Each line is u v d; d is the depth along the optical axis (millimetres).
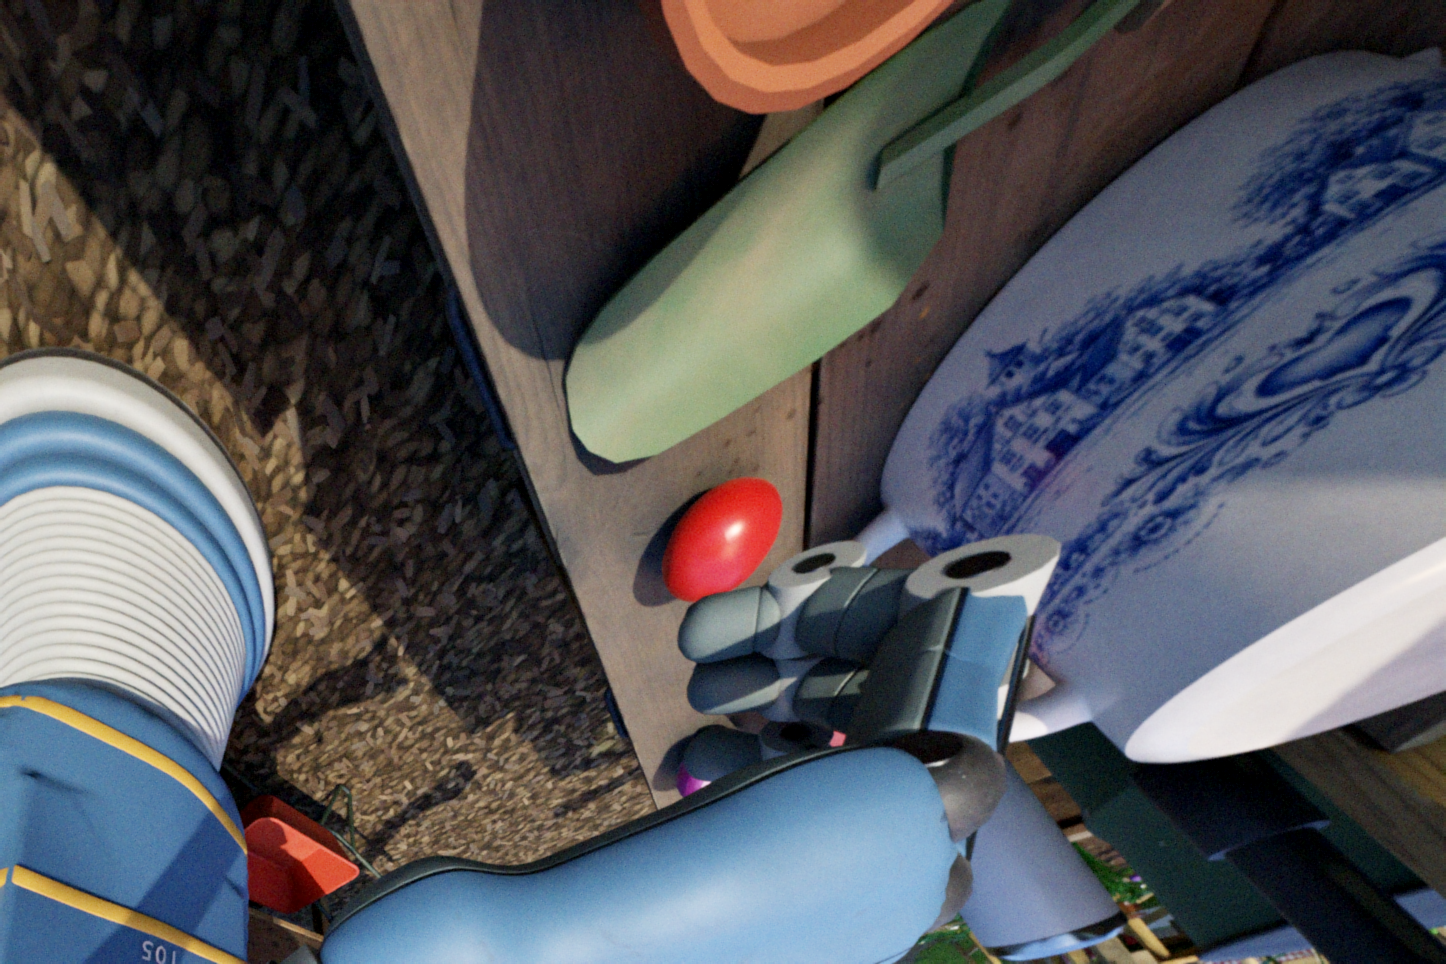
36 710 548
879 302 212
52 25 542
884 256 207
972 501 253
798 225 207
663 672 411
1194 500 190
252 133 612
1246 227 183
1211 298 187
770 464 288
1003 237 222
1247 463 179
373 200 664
